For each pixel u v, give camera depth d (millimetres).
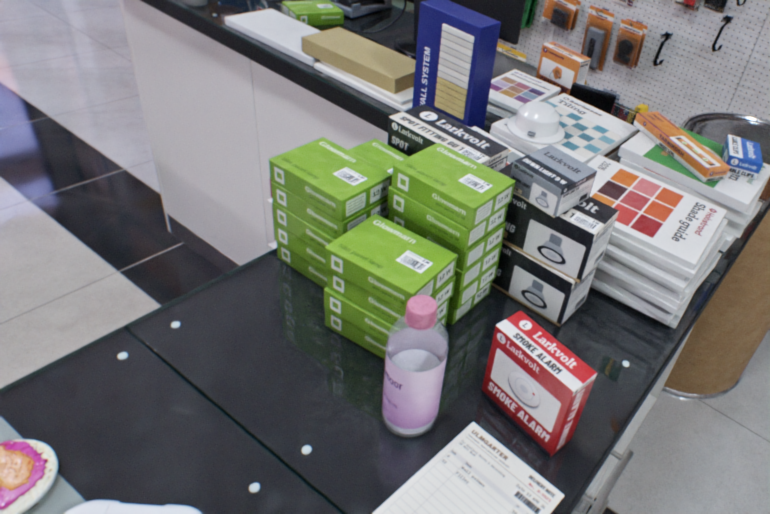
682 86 2739
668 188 1106
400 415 722
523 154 1207
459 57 1253
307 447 724
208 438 711
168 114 2017
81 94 3080
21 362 1845
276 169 849
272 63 1554
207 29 1642
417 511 679
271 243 1941
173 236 2401
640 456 2009
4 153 2600
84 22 3720
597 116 1391
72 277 2141
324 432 745
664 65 2742
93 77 3232
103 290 2122
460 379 850
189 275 2255
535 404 747
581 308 1017
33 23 3582
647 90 2838
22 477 618
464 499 701
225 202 2066
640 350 965
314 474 701
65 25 3640
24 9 3702
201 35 1721
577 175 868
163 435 703
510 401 783
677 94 2768
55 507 620
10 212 2332
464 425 792
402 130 996
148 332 811
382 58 1490
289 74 1536
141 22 1862
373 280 767
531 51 3086
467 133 1008
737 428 2184
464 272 852
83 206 2437
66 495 631
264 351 823
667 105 2817
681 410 2200
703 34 2591
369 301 794
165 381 759
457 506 692
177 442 700
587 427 827
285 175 844
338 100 1477
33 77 3118
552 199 847
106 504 590
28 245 2219
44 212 2369
